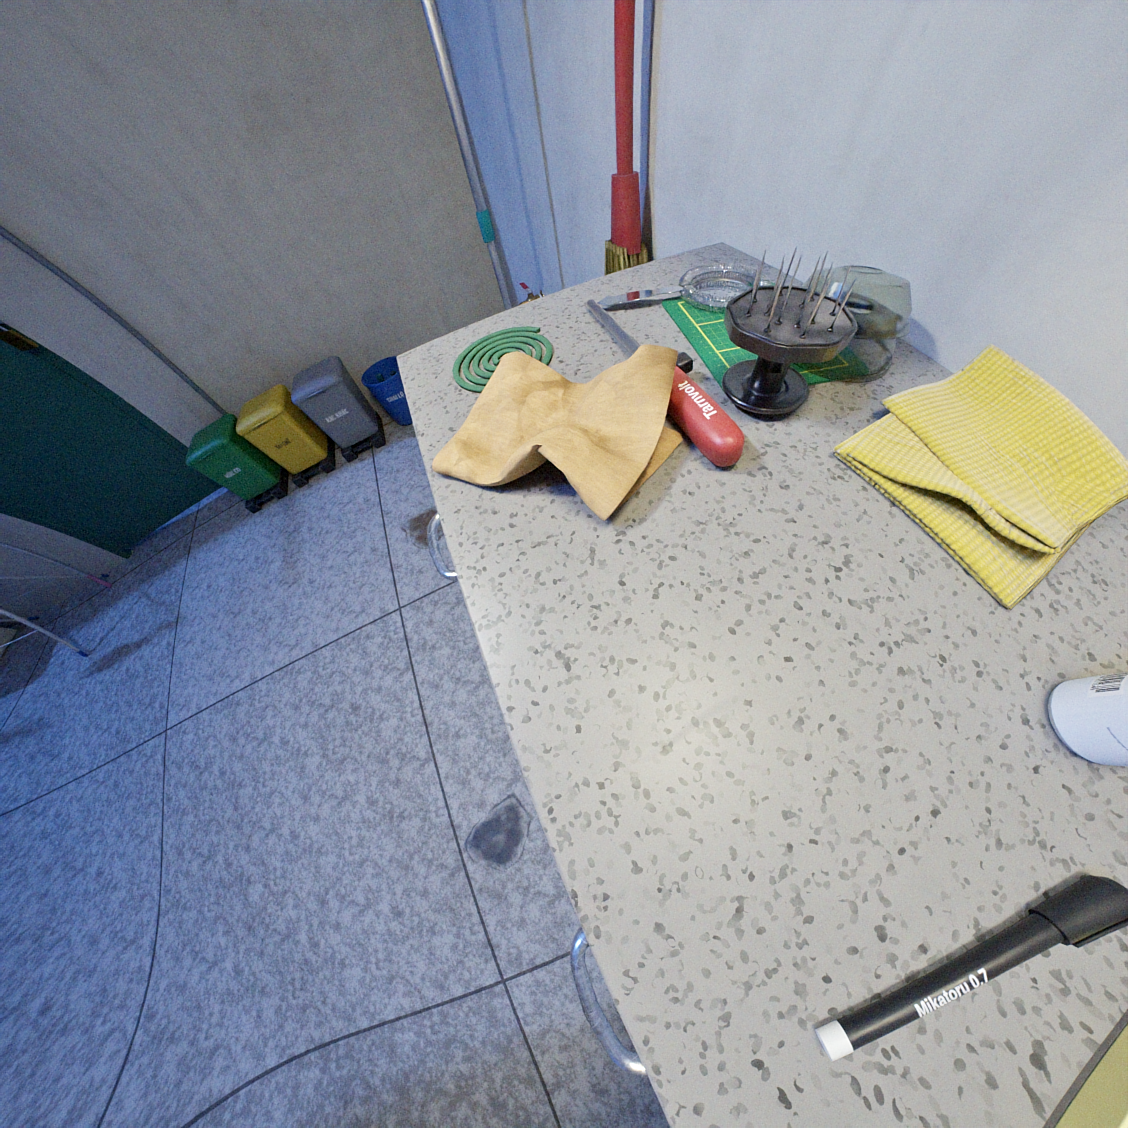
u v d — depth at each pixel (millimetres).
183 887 867
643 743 158
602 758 157
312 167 917
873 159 214
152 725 1135
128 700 1201
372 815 932
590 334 311
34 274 823
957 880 117
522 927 782
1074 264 160
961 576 172
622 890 134
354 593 1280
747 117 274
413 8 763
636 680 171
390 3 746
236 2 685
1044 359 189
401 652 1149
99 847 943
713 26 253
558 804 151
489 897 818
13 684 1333
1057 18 142
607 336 306
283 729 1074
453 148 1047
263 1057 675
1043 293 175
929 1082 93
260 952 781
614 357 290
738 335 192
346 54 772
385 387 1469
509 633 190
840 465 213
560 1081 626
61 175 746
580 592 196
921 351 260
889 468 193
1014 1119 89
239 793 991
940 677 153
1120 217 144
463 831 894
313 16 721
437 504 239
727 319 202
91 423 1113
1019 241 173
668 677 170
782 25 216
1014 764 131
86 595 1549
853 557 185
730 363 266
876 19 180
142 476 1376
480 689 1063
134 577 1537
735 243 371
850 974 110
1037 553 166
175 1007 734
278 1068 664
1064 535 162
